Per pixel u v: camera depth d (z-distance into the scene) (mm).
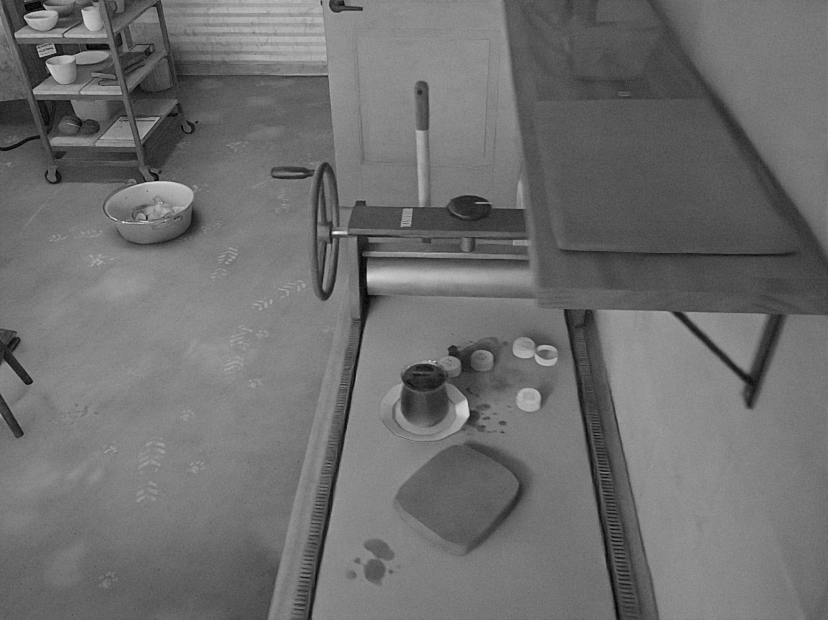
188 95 4856
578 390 1349
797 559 606
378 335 1464
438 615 989
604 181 649
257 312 2956
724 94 801
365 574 1039
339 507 1133
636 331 1166
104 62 3930
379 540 1084
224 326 2887
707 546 819
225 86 4974
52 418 2503
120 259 3287
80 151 4197
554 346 1427
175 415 2503
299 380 2631
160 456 2358
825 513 562
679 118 747
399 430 1240
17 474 2310
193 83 5032
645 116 752
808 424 593
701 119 743
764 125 693
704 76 869
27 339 2847
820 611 566
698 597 844
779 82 663
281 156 4094
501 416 1280
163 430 2449
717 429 797
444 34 3073
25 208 3677
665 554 978
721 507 779
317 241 1545
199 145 4231
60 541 2109
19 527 2151
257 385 2614
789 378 628
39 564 2050
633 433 1169
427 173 1481
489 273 1465
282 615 1008
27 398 2584
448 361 1369
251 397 2566
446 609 995
